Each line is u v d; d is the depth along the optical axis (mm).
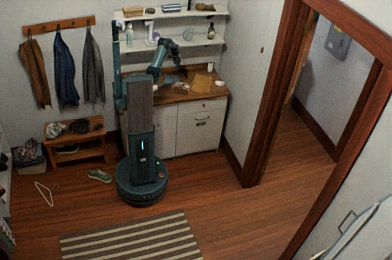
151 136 2647
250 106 2989
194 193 3300
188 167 3551
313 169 3666
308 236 2325
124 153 3619
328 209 2058
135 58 3117
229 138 3589
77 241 2747
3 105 2911
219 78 3331
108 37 2869
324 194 2059
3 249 2107
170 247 2816
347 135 3489
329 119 3798
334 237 2012
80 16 2636
